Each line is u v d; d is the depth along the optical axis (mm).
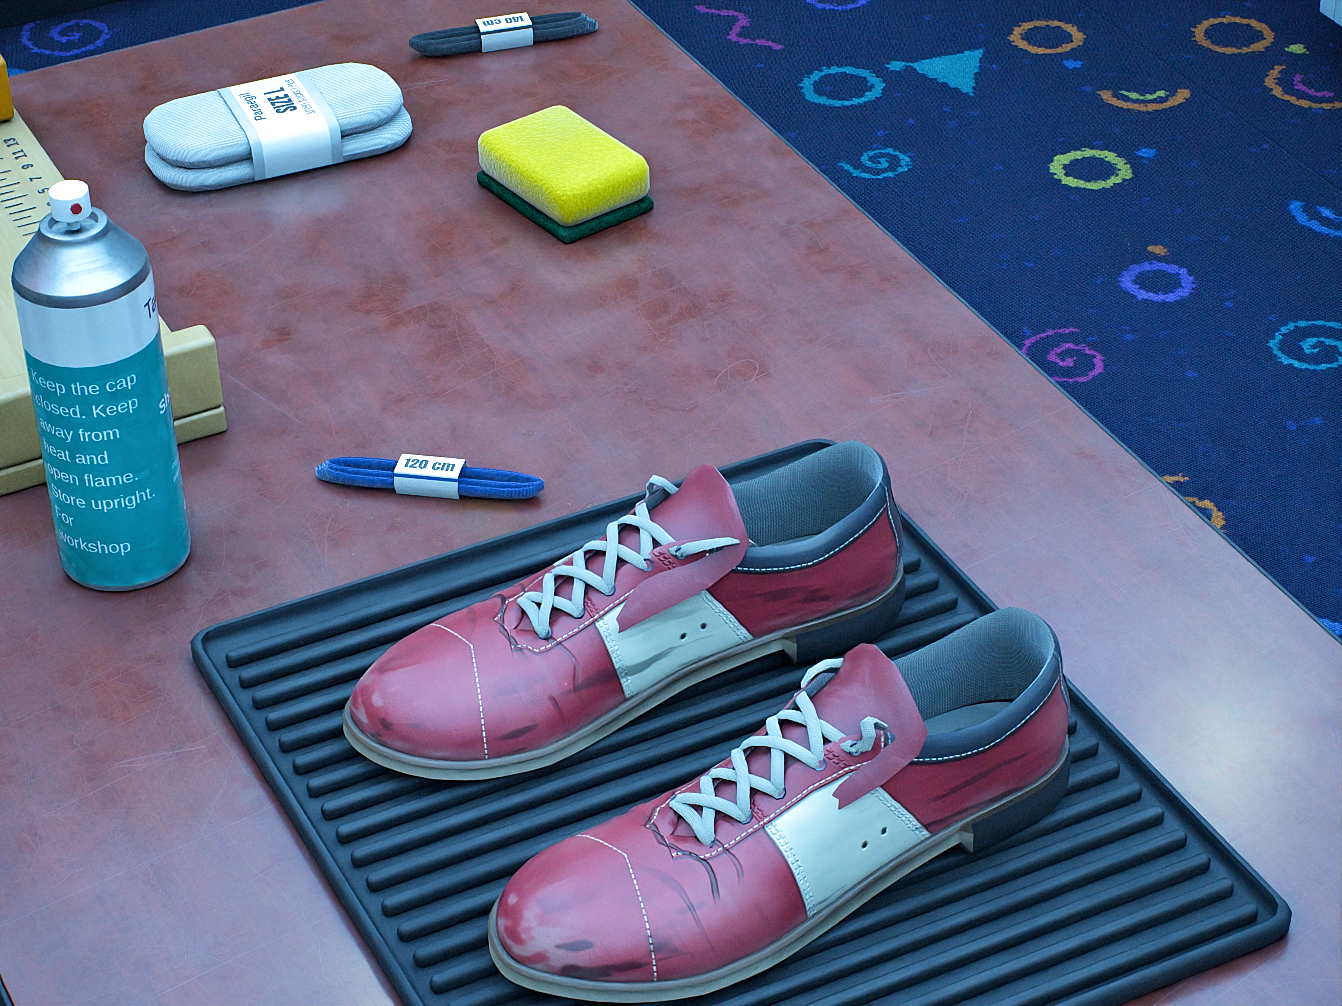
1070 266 3510
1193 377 3321
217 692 1485
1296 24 3972
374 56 2029
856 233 1832
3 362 1713
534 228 1846
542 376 1717
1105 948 1336
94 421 1504
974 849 1370
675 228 1842
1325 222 3574
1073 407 1678
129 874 1397
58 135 1954
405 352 1740
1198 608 1533
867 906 1361
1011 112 3804
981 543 1581
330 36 2054
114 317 1477
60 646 1532
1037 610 1535
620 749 1452
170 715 1487
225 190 1893
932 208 3622
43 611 1556
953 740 1334
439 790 1432
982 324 1748
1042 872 1376
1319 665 1495
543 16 2042
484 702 1415
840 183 3675
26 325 1485
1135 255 3526
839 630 1482
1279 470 3179
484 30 2021
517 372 1721
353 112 1904
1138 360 3351
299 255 1828
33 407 1530
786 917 1316
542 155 1844
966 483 1624
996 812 1369
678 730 1462
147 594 1565
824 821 1316
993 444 1652
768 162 1903
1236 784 1426
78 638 1537
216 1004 1329
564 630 1431
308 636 1519
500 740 1417
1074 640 1515
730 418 1679
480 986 1328
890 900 1364
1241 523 3107
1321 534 3088
